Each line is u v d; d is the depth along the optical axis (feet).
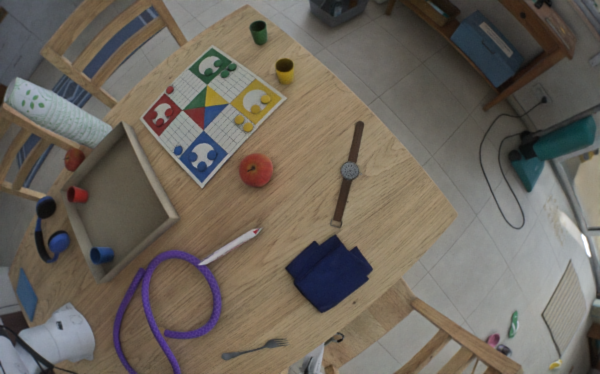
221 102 1.784
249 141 1.753
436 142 4.307
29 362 0.698
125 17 1.839
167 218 1.664
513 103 4.371
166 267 1.620
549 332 3.587
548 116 3.622
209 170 1.707
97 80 2.100
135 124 1.788
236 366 1.509
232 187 1.705
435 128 4.349
